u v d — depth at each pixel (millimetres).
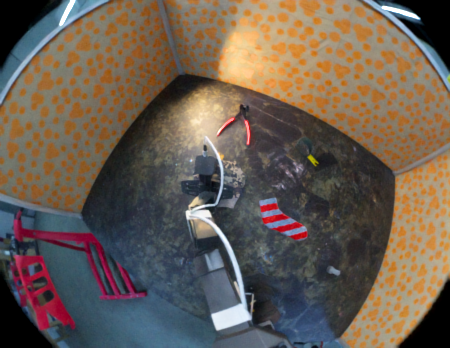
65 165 359
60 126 283
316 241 438
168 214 495
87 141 438
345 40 227
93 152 491
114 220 486
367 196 475
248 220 480
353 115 469
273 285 387
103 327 675
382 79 238
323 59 349
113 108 498
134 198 517
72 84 254
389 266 283
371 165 525
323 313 313
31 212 1114
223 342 81
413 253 175
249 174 535
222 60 584
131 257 435
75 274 966
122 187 534
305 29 280
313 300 349
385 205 447
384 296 194
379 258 358
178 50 600
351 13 123
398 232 333
